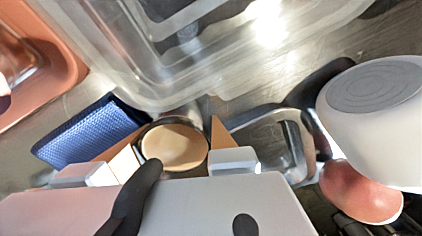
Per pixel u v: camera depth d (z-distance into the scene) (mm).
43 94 114
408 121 82
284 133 175
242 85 137
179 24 89
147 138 88
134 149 89
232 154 57
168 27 90
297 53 125
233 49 119
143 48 112
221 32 111
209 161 56
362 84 107
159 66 121
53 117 138
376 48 129
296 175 209
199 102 143
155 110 144
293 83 141
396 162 103
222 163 54
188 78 129
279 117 135
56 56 100
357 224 2363
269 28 112
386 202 147
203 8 86
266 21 110
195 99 141
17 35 94
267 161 204
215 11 86
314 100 154
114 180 71
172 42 93
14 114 121
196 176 208
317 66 133
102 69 118
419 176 106
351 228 2364
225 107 149
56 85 111
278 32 115
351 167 173
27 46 97
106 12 98
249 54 122
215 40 114
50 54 99
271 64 128
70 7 95
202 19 88
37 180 184
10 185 185
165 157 99
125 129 137
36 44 97
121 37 107
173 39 92
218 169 53
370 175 139
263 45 119
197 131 89
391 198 148
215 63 124
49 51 98
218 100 144
